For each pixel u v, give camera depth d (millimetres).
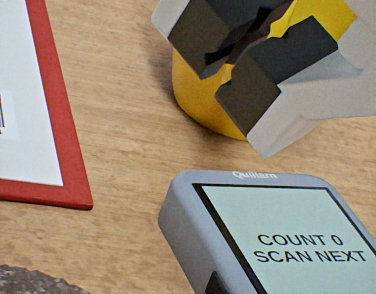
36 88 453
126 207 406
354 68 159
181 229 385
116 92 481
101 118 457
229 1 181
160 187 425
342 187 471
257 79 178
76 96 467
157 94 492
